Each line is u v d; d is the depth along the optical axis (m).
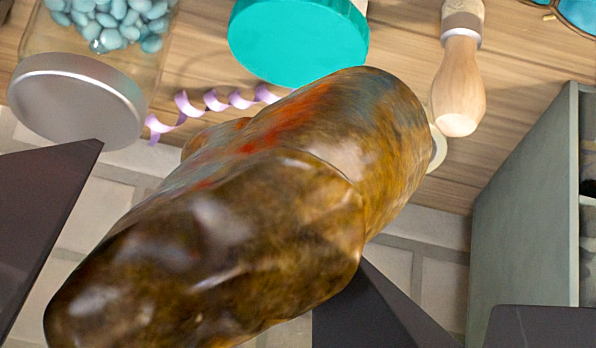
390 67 0.637
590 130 0.652
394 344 0.121
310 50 0.561
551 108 0.639
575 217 0.569
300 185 0.126
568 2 0.409
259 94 0.656
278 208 0.124
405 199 0.166
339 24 0.538
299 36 0.552
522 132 0.676
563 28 0.582
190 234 0.120
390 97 0.174
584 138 0.661
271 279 0.122
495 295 0.660
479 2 0.566
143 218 0.122
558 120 0.622
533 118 0.660
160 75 0.682
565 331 0.282
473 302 0.702
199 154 0.156
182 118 0.694
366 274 0.134
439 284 0.778
